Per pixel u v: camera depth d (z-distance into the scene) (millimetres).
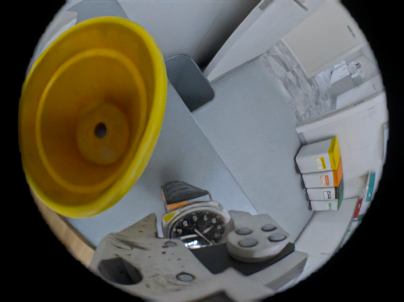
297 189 1398
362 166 767
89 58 71
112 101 120
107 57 76
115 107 124
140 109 77
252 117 1349
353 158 911
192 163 148
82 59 67
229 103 1291
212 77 966
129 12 319
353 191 908
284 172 1361
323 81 2551
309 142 1478
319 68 1771
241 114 1310
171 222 67
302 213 1375
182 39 699
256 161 1257
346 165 1030
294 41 1894
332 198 1056
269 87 1552
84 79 84
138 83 78
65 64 58
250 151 1257
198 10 512
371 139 608
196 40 789
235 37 554
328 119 1121
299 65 2095
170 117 151
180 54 766
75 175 64
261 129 1358
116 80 94
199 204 76
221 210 79
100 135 121
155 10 386
